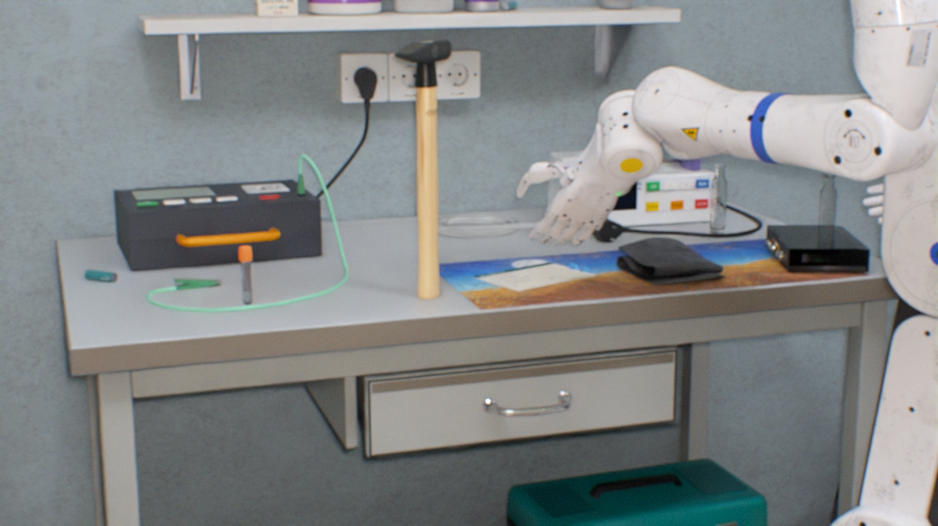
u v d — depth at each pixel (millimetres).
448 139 2462
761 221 2409
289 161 2383
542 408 1880
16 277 2287
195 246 2082
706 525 2290
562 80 2503
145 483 2432
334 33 2358
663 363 1972
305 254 2143
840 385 2835
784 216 2707
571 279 1995
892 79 1436
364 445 2543
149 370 1756
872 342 2074
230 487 2481
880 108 1455
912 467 1718
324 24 2199
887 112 1455
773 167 2676
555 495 2322
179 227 2067
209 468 2461
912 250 1632
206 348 1731
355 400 1890
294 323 1783
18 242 2275
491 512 2654
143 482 2430
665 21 2377
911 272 1637
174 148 2318
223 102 2326
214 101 2321
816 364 2806
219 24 2150
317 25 2196
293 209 2120
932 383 1681
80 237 2304
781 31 2616
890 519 1715
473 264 2094
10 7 2193
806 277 2011
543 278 2001
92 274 2002
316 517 2545
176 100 2302
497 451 2629
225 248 2098
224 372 1786
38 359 2327
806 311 2036
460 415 1893
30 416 2344
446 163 2471
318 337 1772
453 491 2619
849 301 2008
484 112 2471
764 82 2629
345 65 2335
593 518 2236
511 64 2467
